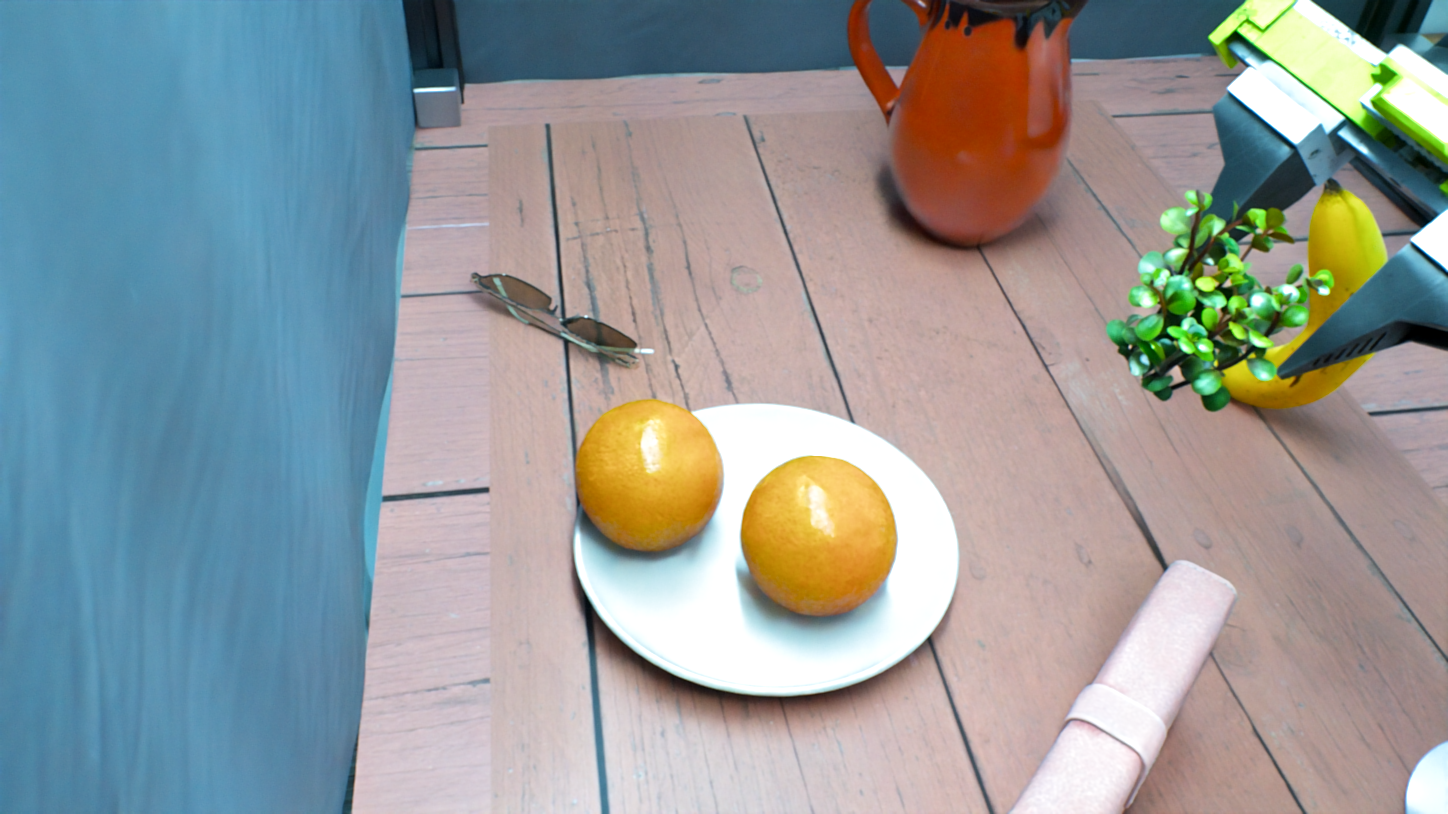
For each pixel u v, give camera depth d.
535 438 0.687
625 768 0.524
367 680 0.556
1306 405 0.733
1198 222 0.419
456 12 0.991
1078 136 0.996
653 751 0.531
